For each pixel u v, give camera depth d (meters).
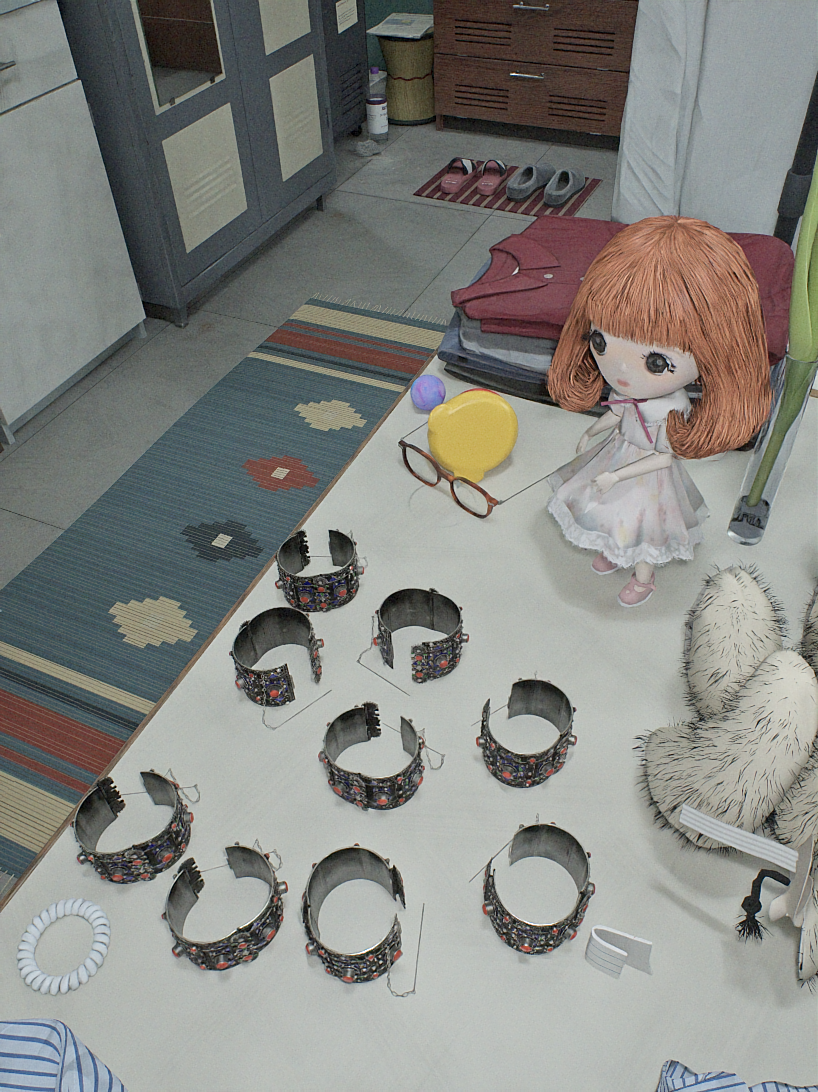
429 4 3.525
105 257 2.183
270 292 2.593
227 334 2.428
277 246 2.810
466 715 0.622
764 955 0.499
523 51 3.163
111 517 1.887
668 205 1.182
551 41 3.103
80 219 2.074
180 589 1.728
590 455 0.642
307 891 0.490
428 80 3.514
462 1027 0.477
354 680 0.647
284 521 1.862
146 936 0.517
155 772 0.546
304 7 2.510
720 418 0.519
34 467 2.026
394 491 0.799
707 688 0.557
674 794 0.500
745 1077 0.456
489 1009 0.483
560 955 0.502
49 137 1.928
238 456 2.027
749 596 0.531
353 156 3.342
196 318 2.496
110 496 1.938
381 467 0.825
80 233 2.086
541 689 0.596
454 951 0.506
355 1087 0.458
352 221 2.927
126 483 1.968
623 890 0.528
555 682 0.640
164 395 2.222
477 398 0.772
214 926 0.520
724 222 1.168
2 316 1.943
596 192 3.037
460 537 0.753
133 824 0.569
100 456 2.049
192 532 1.845
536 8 3.022
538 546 0.743
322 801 0.577
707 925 0.512
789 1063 0.460
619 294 0.505
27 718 1.517
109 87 1.992
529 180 3.085
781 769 0.420
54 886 0.541
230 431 2.097
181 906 0.512
